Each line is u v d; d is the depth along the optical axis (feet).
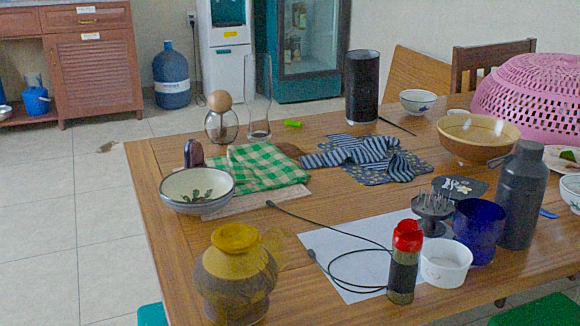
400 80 10.154
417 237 2.449
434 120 4.978
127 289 6.356
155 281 6.496
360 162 4.052
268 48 12.378
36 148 10.199
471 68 6.132
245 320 2.380
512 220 2.951
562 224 3.300
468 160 4.039
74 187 8.738
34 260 6.886
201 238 3.148
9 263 6.826
